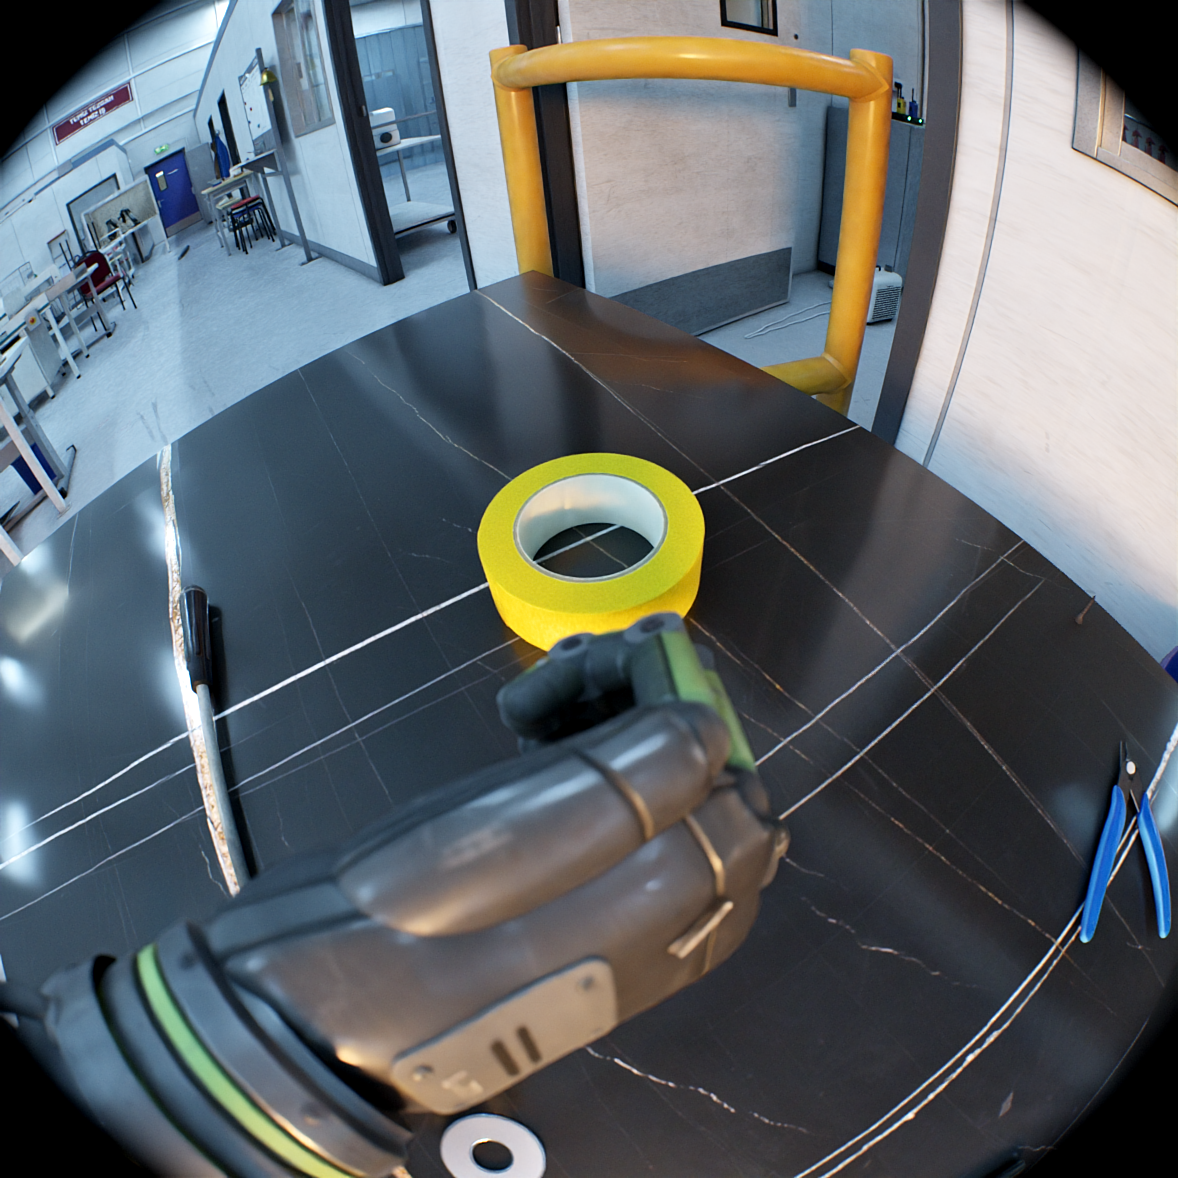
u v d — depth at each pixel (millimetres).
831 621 300
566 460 341
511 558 294
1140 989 129
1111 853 179
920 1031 161
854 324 977
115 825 239
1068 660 264
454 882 72
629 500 336
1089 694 247
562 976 75
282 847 239
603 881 82
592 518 357
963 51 361
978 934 184
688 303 1807
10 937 172
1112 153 294
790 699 274
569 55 594
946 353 732
